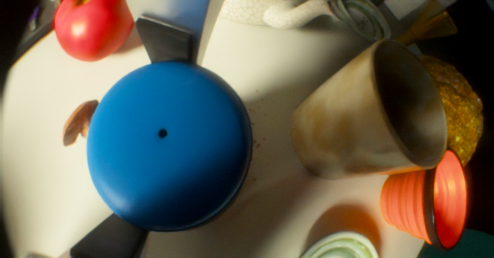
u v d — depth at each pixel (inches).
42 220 2.72
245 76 6.27
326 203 6.86
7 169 2.10
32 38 2.35
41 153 2.97
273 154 6.30
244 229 5.54
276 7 5.14
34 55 2.69
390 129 3.33
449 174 7.33
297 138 6.08
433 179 5.38
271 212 5.98
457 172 7.03
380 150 3.79
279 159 6.36
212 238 5.10
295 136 6.17
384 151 3.74
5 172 2.04
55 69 3.26
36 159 2.85
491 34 113.17
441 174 7.55
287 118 6.71
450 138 8.15
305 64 7.44
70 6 2.11
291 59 7.19
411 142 5.52
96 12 2.54
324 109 4.73
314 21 8.14
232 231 5.38
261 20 5.64
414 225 6.20
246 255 5.42
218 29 6.07
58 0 2.82
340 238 6.08
